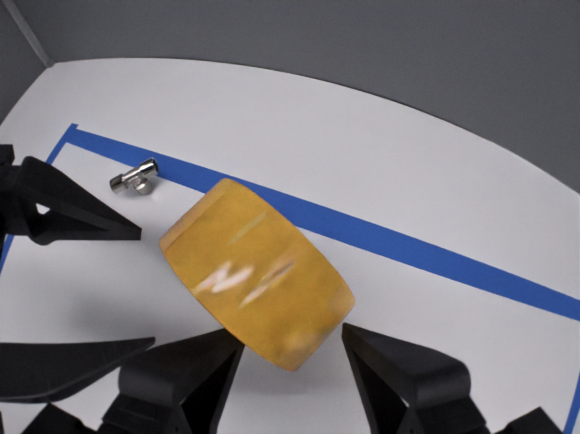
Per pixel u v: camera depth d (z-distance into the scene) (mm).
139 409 51
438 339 186
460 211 231
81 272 212
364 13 204
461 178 246
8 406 132
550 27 114
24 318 186
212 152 262
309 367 182
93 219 109
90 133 288
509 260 209
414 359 72
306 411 168
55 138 294
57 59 407
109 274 212
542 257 207
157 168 234
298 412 168
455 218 228
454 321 191
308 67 294
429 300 199
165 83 317
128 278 211
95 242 225
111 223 116
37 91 375
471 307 194
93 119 300
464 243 218
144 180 234
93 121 299
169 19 272
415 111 283
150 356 68
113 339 187
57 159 275
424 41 204
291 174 249
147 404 54
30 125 321
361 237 223
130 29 299
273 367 183
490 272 205
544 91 170
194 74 321
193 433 73
